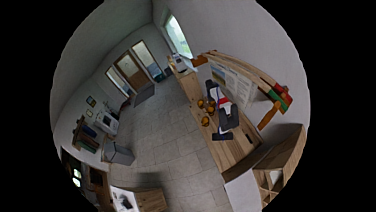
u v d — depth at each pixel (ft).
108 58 7.285
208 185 2.780
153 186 3.566
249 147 1.541
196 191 2.749
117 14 1.242
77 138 3.041
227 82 1.524
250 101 1.299
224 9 0.484
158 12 2.749
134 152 5.911
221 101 1.181
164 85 10.621
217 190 2.379
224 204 1.526
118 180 4.286
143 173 4.405
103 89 9.953
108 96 10.988
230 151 1.768
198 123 2.746
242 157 1.492
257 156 1.350
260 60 0.727
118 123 9.806
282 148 0.392
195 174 3.468
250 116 1.756
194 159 4.064
